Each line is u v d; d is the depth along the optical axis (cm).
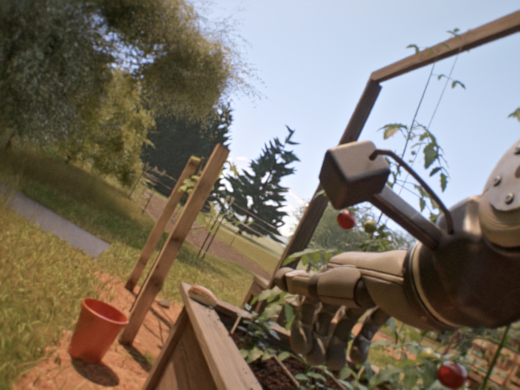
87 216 665.6
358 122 228.0
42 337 195.8
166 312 375.5
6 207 410.7
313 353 34.1
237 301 632.0
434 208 137.0
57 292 272.2
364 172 18.2
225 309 213.2
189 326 198.5
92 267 390.7
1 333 173.8
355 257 30.5
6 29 682.7
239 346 185.8
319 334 35.7
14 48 673.3
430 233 21.0
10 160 690.2
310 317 35.4
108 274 397.8
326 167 19.1
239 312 217.4
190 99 960.4
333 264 32.6
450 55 173.1
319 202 222.7
